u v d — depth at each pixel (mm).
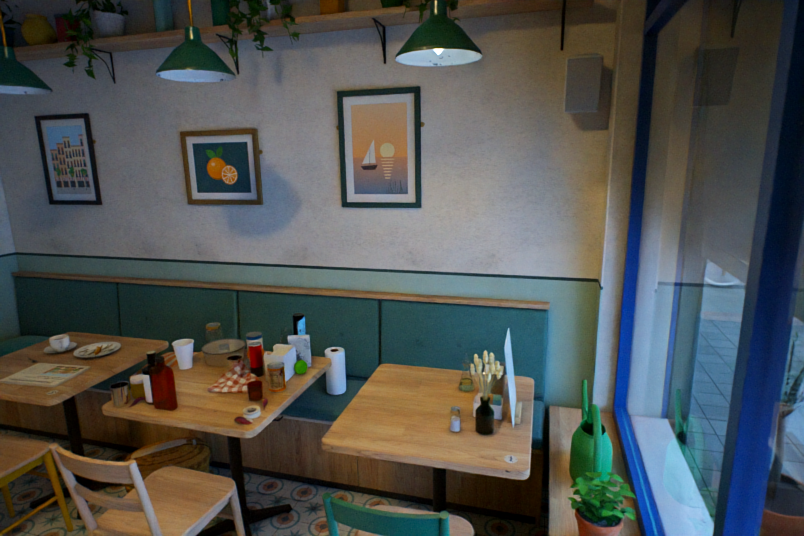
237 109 2778
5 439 2301
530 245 2488
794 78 754
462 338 2612
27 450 2209
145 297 3158
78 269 3357
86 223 3253
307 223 2807
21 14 3046
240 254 2974
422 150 2538
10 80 2082
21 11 3041
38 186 3300
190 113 2866
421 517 1254
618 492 1500
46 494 2624
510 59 2332
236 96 2763
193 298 3056
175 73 1990
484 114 2417
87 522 1705
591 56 2066
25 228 3412
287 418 2554
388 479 2473
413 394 2039
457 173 2513
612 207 2206
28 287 3429
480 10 2219
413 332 2684
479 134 2443
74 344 2630
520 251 2509
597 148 2309
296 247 2859
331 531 1363
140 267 3206
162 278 3175
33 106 3170
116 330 3261
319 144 2686
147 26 2824
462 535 1665
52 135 3167
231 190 2889
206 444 2612
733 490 909
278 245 2889
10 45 3015
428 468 2395
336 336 2817
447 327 2627
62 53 2920
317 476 2592
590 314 2478
